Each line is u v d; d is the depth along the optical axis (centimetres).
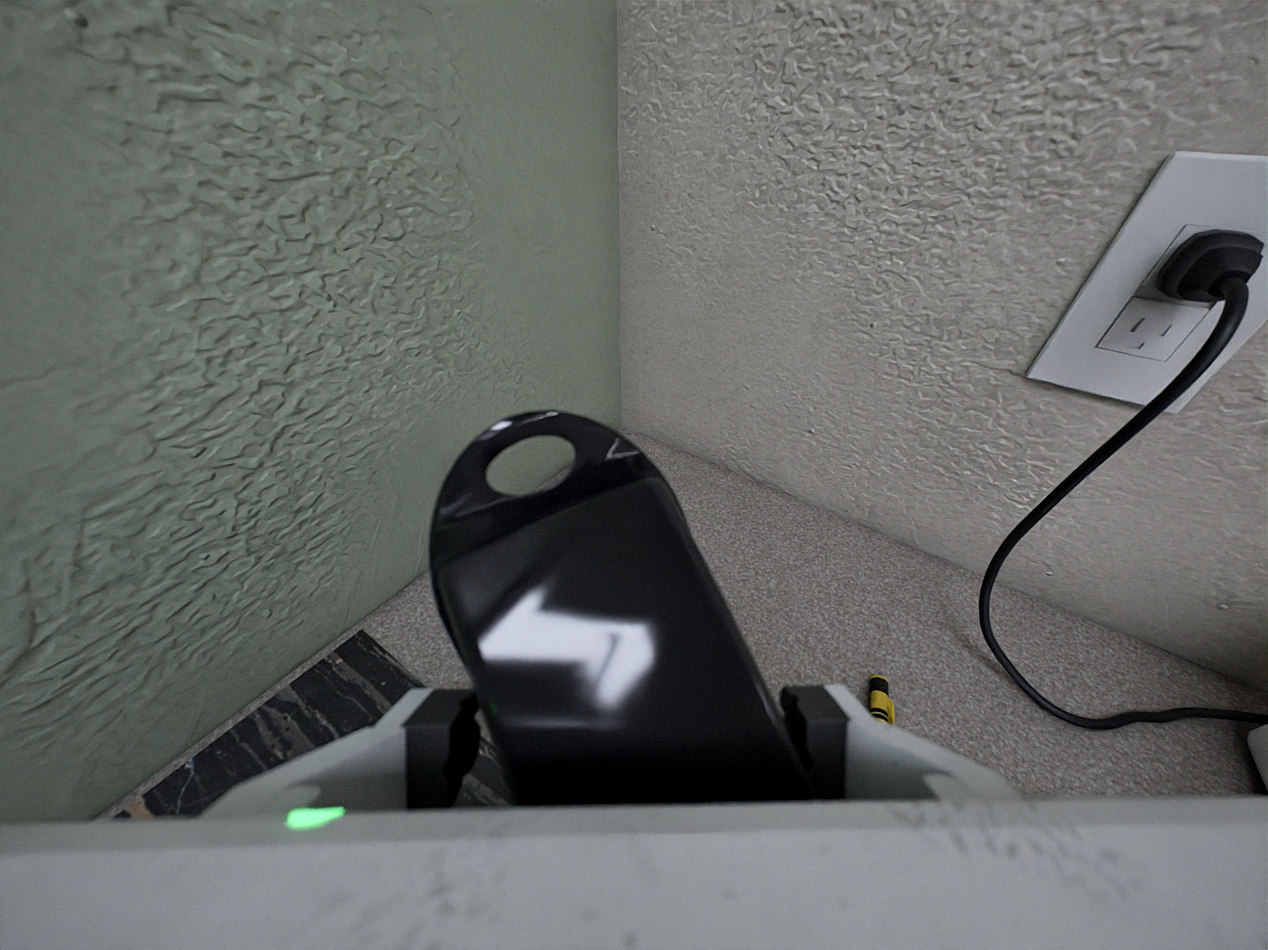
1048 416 31.2
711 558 39.8
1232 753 29.3
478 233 30.1
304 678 30.1
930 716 30.2
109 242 17.4
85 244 17.0
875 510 42.6
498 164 29.4
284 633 29.4
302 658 31.2
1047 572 36.9
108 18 15.6
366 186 23.7
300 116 20.6
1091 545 34.0
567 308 39.9
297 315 23.3
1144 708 31.3
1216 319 24.4
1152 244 24.2
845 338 35.8
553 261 36.5
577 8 29.9
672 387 48.3
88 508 19.7
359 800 7.9
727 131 32.7
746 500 45.9
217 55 17.9
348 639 32.4
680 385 47.5
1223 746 29.6
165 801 24.8
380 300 26.5
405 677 30.5
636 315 45.9
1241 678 33.3
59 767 22.4
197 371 20.9
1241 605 30.9
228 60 18.2
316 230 22.7
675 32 31.3
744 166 33.3
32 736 21.1
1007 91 24.4
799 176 31.7
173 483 21.8
